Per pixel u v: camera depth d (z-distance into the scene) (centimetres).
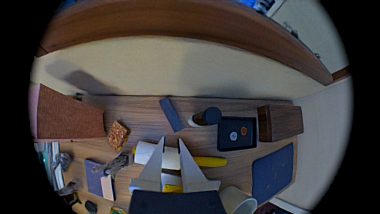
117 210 17.0
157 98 29.0
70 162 17.5
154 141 26.1
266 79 20.1
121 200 19.1
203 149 28.0
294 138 36.6
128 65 14.4
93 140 22.0
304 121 35.0
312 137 29.1
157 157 11.6
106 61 12.4
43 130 5.3
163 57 13.6
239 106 33.6
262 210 102.0
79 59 10.2
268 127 28.7
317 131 27.0
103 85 20.2
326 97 23.6
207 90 26.9
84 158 19.7
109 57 11.8
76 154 19.1
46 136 5.6
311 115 31.3
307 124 33.0
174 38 10.4
